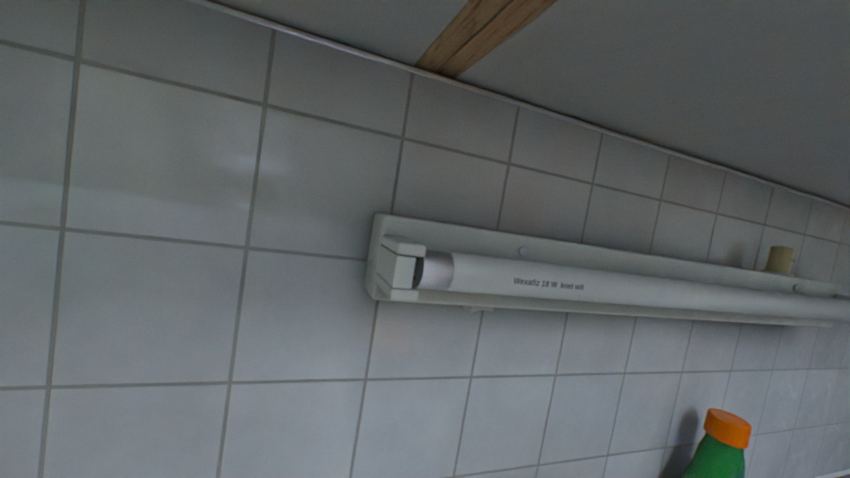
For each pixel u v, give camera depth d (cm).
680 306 28.4
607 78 23.4
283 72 22.8
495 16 18.7
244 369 24.2
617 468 39.2
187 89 21.1
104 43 19.5
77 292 20.5
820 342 51.7
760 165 37.7
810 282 41.1
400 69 25.4
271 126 23.0
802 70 18.9
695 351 41.6
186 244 22.1
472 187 28.6
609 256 29.4
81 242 20.3
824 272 49.7
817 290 41.8
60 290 20.2
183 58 20.9
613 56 20.6
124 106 20.2
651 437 40.7
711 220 39.7
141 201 21.0
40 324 20.1
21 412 20.3
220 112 21.9
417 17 19.8
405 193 26.7
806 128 26.3
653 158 35.3
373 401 27.9
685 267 32.9
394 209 26.6
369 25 21.5
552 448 35.4
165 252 21.8
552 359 33.9
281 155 23.4
